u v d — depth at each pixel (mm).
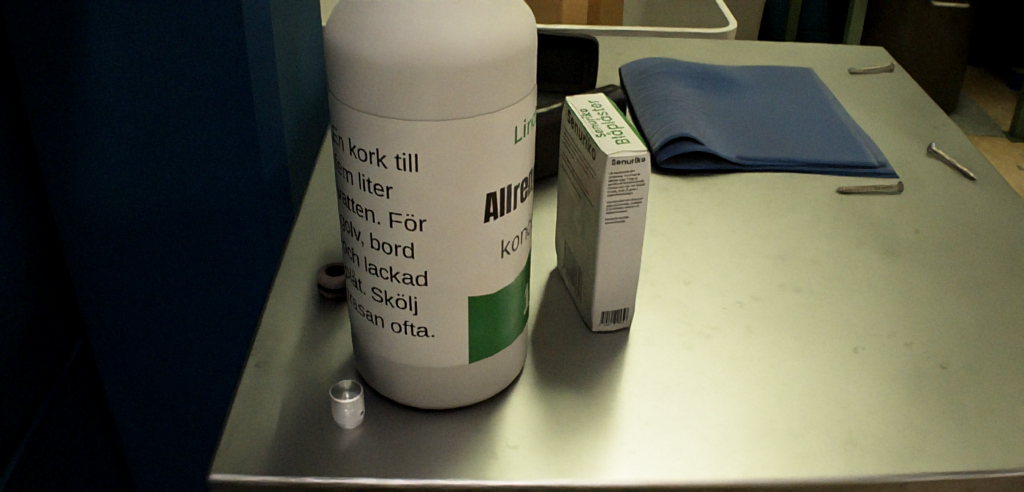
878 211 590
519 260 403
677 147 627
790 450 409
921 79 2713
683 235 560
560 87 732
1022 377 451
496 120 353
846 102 739
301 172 712
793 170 634
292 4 665
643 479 394
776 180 622
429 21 331
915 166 646
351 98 350
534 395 438
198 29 591
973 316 495
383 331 405
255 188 658
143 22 587
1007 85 3088
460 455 404
